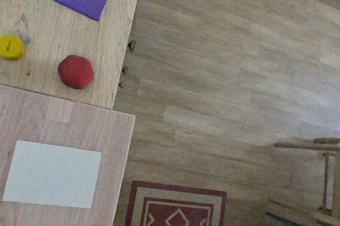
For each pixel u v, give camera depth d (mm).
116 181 412
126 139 423
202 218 1299
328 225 1428
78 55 483
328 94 1639
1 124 373
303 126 1554
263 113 1479
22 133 380
